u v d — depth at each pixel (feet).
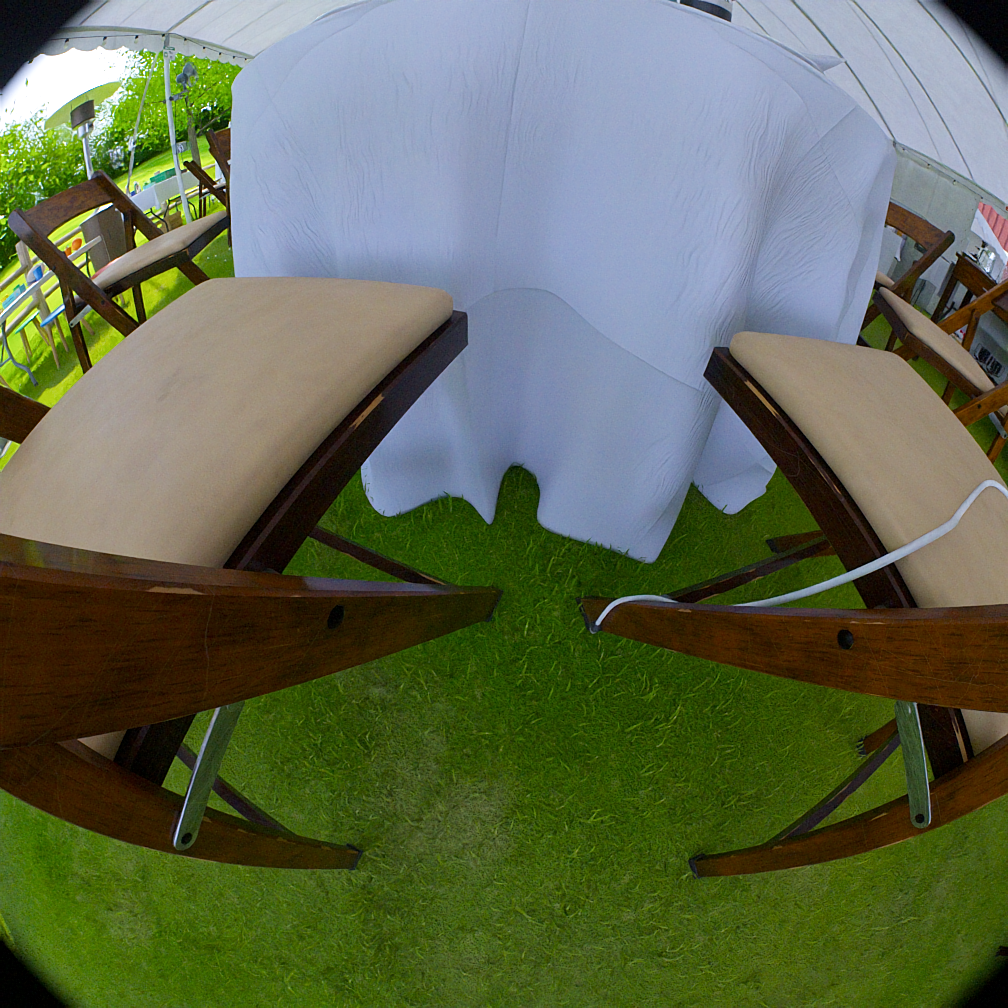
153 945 0.586
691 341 1.290
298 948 0.907
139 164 65.750
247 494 0.520
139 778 0.308
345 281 0.930
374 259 1.308
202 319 0.831
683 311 1.225
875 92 5.237
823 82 0.537
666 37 0.548
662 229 1.053
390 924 1.083
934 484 0.615
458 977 0.941
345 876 1.173
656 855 1.329
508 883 1.258
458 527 2.319
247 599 0.363
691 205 0.968
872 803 1.311
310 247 1.570
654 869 1.287
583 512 2.091
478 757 1.602
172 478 0.500
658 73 0.662
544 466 2.361
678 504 1.945
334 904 1.101
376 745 1.565
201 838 0.379
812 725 1.657
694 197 0.946
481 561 2.198
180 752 0.992
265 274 1.571
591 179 1.059
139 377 0.676
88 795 0.190
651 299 1.236
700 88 0.664
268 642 0.413
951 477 0.645
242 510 0.513
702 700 1.780
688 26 0.494
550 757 1.615
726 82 0.627
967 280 3.295
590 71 0.724
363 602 0.635
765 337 0.894
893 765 1.423
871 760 1.084
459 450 2.088
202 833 0.383
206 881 0.999
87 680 0.173
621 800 1.498
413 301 0.842
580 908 1.185
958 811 0.266
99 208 4.828
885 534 0.585
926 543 0.498
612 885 1.250
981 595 0.439
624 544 2.184
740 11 5.617
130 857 0.904
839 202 0.988
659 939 1.057
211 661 0.321
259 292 0.912
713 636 0.988
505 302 1.575
